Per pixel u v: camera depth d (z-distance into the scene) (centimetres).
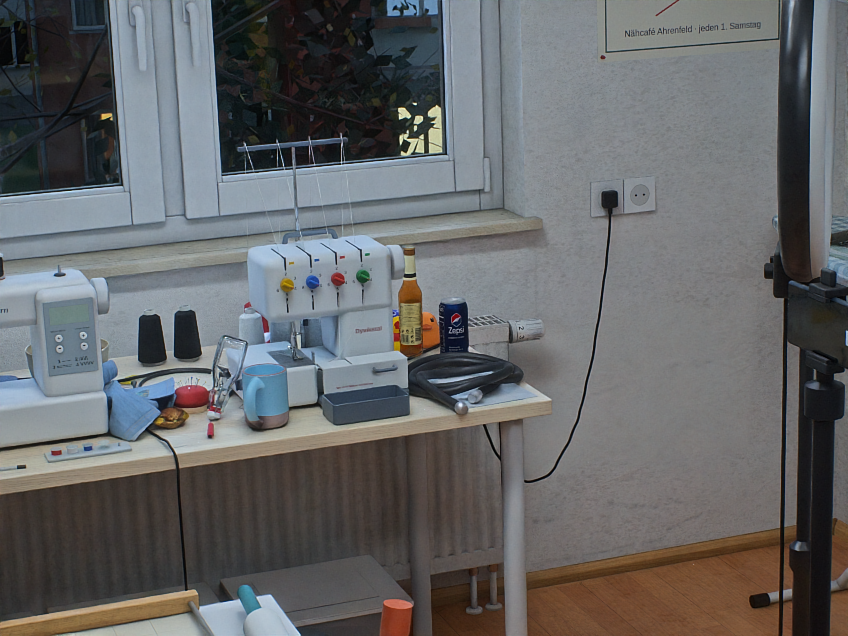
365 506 422.6
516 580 363.4
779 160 231.5
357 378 352.0
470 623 436.5
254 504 412.9
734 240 454.0
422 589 420.8
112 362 352.4
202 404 351.7
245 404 335.1
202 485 407.3
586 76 430.5
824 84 228.8
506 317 437.4
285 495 414.5
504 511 360.7
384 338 359.7
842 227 422.2
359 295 355.3
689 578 457.9
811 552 210.4
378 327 358.7
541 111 428.6
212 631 244.5
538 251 436.4
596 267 442.6
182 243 417.7
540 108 428.3
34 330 338.2
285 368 341.0
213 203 417.2
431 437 424.4
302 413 349.5
